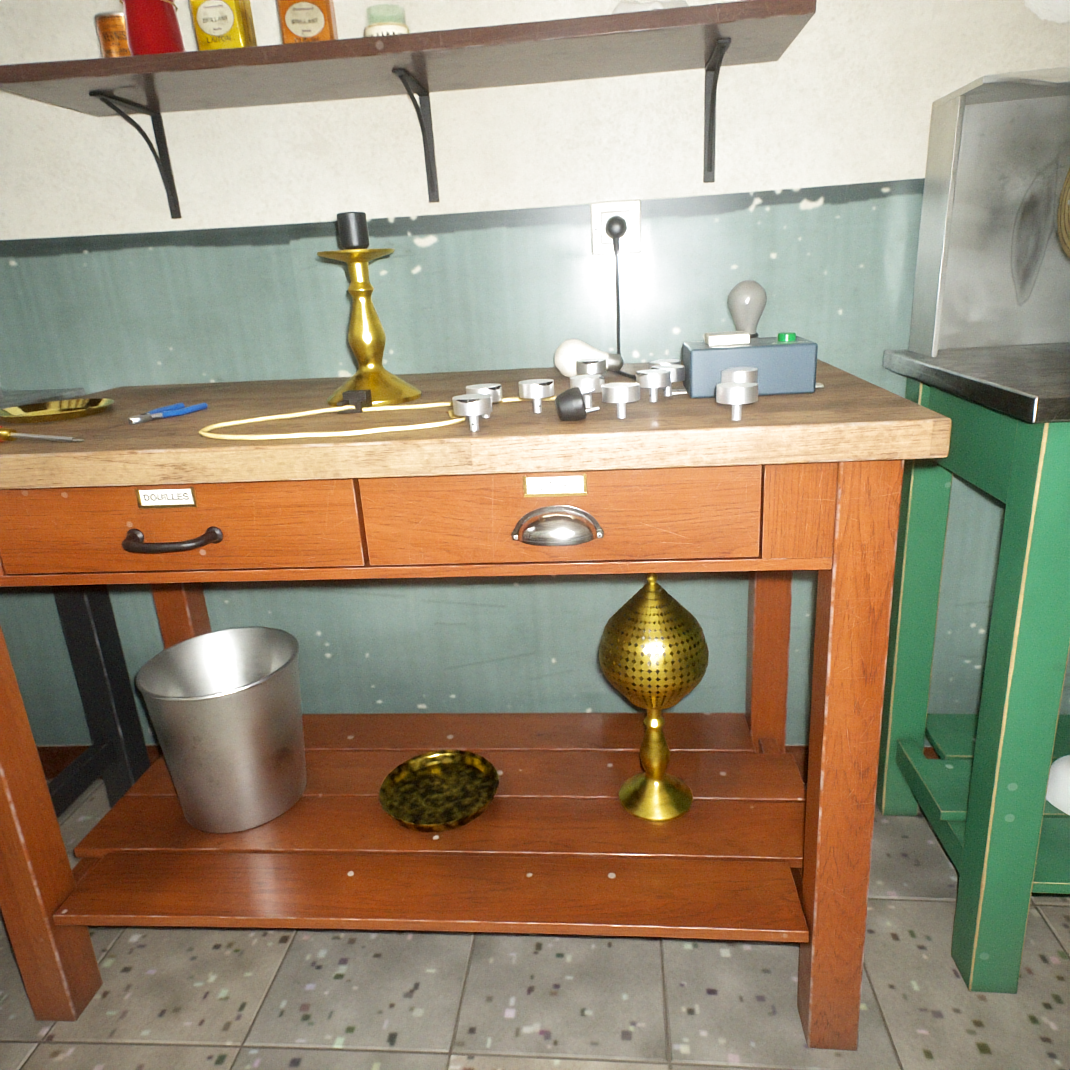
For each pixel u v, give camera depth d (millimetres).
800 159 1247
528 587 1519
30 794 1097
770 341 983
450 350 1389
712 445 797
